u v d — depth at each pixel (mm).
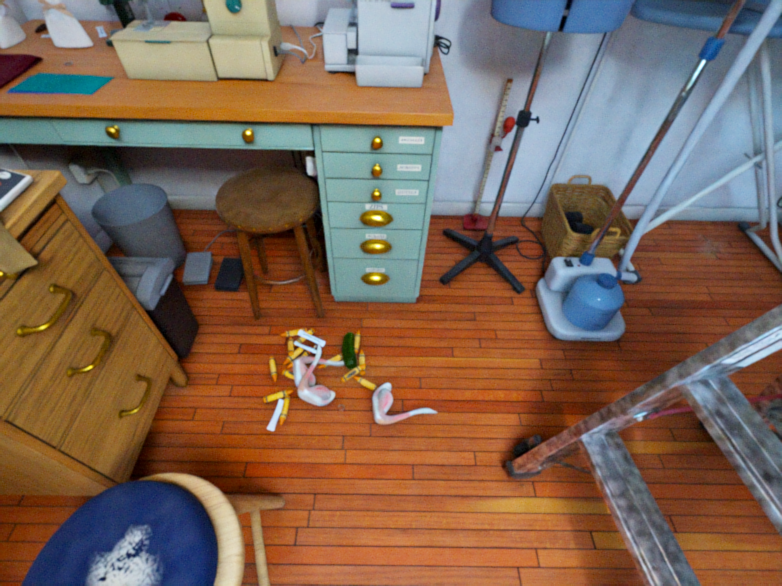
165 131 948
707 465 1126
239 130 945
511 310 1482
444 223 1808
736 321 1471
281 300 1492
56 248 726
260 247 1445
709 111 996
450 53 1338
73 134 956
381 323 1430
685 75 1385
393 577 941
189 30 943
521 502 1053
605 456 849
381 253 1262
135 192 1501
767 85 1146
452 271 1560
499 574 949
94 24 1232
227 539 601
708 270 1644
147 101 892
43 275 699
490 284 1566
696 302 1527
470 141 1581
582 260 1392
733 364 671
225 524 614
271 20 933
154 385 1058
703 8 1018
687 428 1199
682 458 1138
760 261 1686
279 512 1026
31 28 1195
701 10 1005
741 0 811
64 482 844
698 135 1043
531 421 1201
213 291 1513
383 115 886
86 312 804
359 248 1246
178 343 1252
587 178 1707
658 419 1214
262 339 1374
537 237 1741
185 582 529
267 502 918
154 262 1140
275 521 1012
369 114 884
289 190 1156
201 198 1789
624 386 1285
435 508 1040
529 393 1262
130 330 950
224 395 1235
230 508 630
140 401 939
